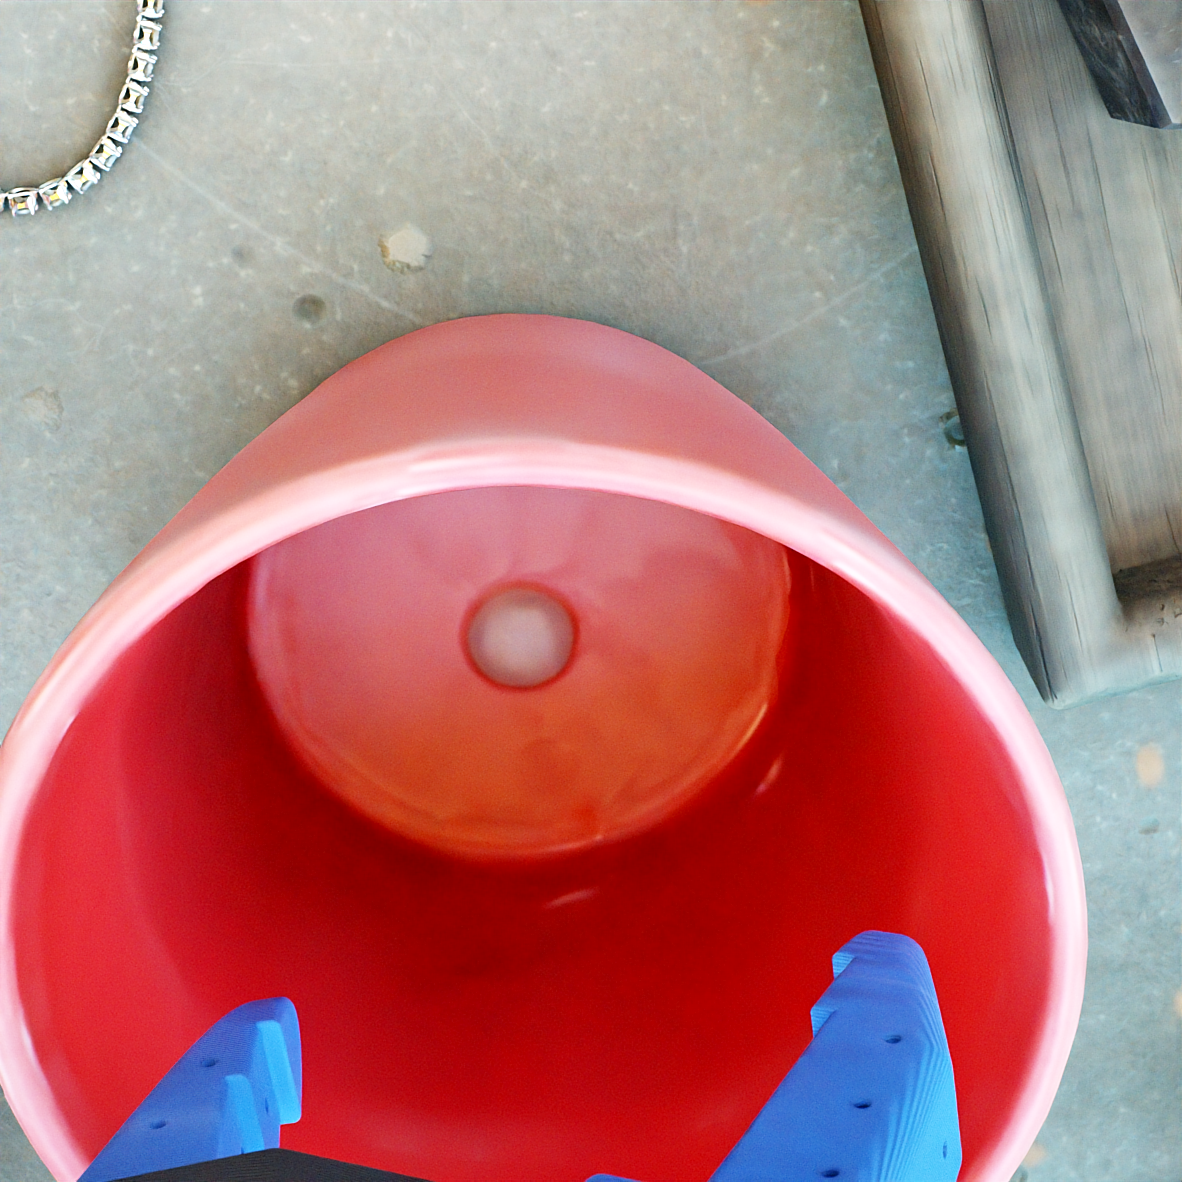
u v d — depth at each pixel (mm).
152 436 329
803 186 321
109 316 324
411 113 316
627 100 316
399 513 325
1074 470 313
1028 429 310
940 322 321
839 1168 205
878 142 319
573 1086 304
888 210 322
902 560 240
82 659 236
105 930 273
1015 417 309
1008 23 306
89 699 240
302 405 287
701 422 255
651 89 316
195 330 325
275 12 311
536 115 316
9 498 332
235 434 330
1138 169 313
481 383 259
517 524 326
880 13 295
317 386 328
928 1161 214
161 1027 278
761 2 312
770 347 328
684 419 253
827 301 326
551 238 322
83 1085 260
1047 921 250
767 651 334
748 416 281
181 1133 224
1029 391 308
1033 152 312
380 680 333
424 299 324
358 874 331
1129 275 318
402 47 313
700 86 316
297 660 333
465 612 330
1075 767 350
